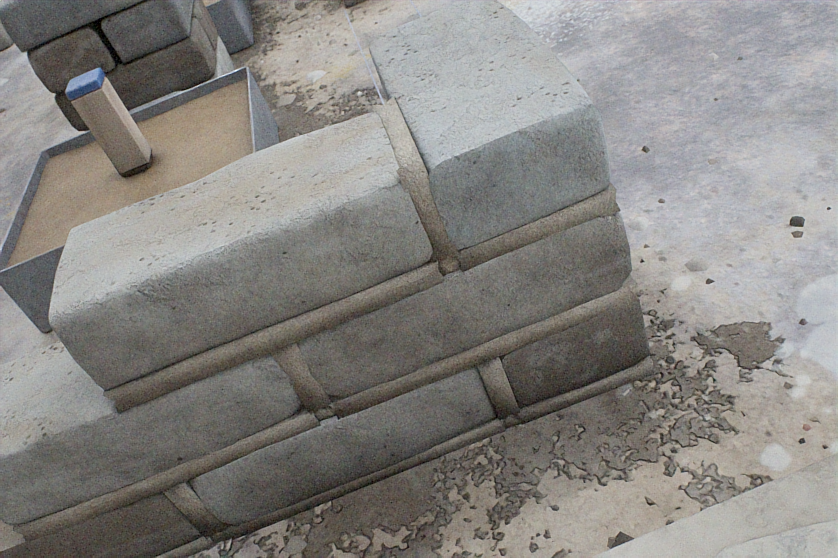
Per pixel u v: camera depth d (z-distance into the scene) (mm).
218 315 450
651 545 376
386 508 544
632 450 517
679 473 494
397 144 454
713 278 609
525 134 423
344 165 452
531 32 506
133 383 466
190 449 507
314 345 478
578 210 462
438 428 544
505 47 501
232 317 452
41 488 499
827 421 489
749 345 551
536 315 501
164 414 485
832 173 656
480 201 442
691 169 720
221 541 570
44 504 508
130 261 447
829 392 503
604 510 491
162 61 1081
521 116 430
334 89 1118
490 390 534
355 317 472
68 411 488
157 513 535
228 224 444
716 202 675
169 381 472
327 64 1197
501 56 493
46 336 861
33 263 811
